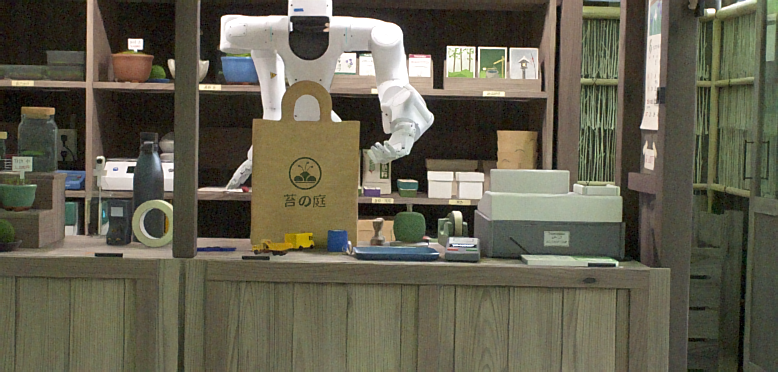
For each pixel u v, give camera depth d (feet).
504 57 14.380
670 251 9.303
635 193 10.793
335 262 9.248
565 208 9.721
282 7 15.630
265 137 10.214
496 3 14.686
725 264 19.251
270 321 9.251
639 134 10.767
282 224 10.263
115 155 15.496
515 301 9.271
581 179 21.762
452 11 15.657
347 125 10.239
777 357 17.220
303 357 9.257
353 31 11.961
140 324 9.201
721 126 21.300
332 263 9.213
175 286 9.237
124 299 9.250
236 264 9.203
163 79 14.935
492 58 14.374
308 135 10.232
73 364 9.239
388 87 11.686
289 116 10.217
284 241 10.262
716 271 19.341
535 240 9.698
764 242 17.769
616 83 21.540
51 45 15.622
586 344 9.282
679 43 9.223
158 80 14.912
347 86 14.261
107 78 14.907
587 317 9.278
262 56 13.058
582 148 21.734
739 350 19.912
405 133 9.820
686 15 9.213
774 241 17.402
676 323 9.331
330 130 10.239
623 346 9.286
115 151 15.491
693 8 9.121
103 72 14.667
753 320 18.138
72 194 14.147
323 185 10.260
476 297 9.268
